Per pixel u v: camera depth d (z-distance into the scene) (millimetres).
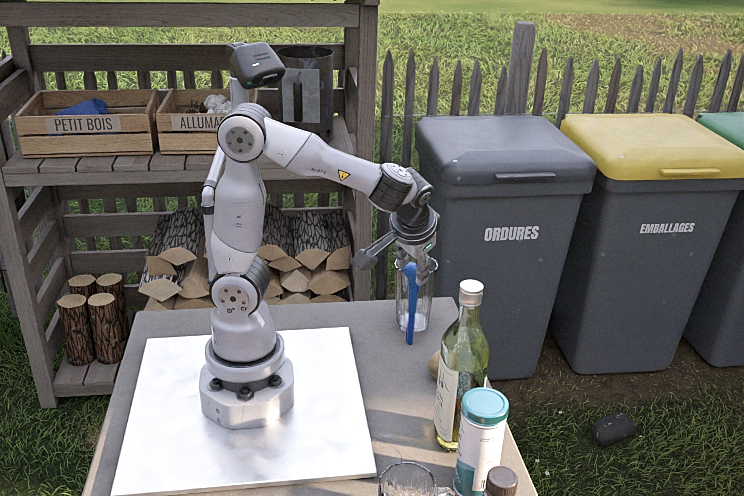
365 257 1002
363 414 1088
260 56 1213
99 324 2338
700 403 2471
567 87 2640
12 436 2242
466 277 2255
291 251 2319
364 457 1008
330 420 1074
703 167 2124
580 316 2467
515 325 2392
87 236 2552
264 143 889
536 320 2392
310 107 2094
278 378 1072
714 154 2154
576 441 2288
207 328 1303
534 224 2181
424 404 1131
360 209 2163
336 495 961
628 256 2296
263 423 1054
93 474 983
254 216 940
